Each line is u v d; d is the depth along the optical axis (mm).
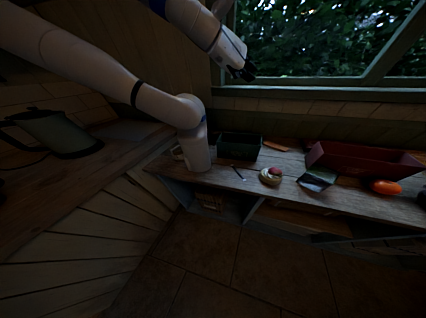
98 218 461
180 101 250
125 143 627
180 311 664
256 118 670
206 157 432
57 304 408
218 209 891
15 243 283
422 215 333
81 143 521
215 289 727
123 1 445
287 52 1002
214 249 885
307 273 776
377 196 383
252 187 419
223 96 609
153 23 471
